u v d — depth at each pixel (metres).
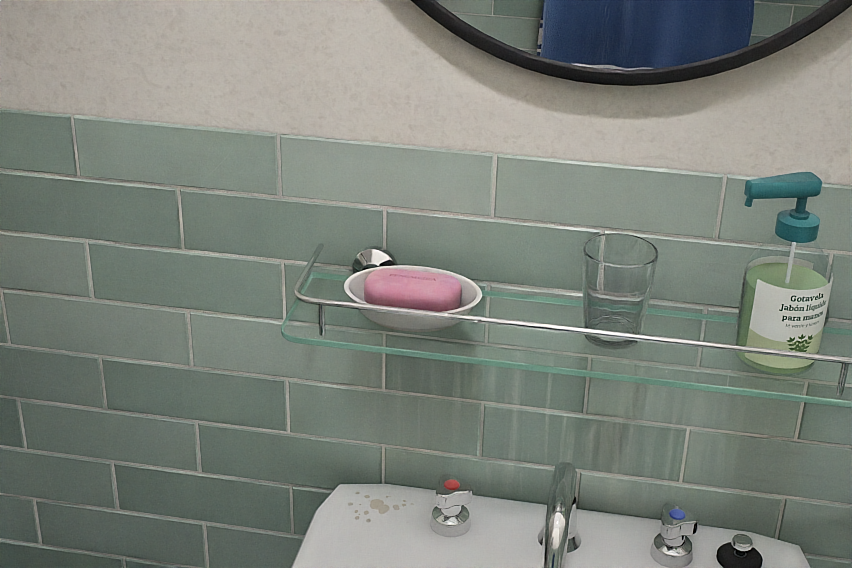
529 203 1.158
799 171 1.102
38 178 1.243
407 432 1.303
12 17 1.172
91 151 1.218
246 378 1.309
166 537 1.434
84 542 1.461
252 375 1.308
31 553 1.485
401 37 1.112
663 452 1.257
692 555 1.235
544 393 1.251
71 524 1.452
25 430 1.398
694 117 1.097
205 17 1.137
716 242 1.143
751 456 1.240
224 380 1.316
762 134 1.092
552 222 1.164
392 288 1.119
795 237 1.026
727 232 1.136
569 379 1.238
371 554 1.235
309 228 1.213
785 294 1.031
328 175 1.183
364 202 1.189
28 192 1.252
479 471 1.310
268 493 1.376
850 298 1.143
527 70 1.105
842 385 1.042
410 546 1.247
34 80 1.199
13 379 1.367
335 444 1.328
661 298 1.178
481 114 1.131
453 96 1.128
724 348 1.046
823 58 1.053
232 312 1.274
